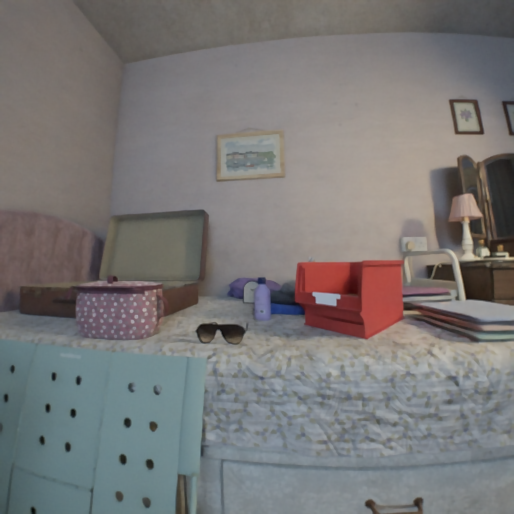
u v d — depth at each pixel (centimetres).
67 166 120.7
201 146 149.9
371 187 134.2
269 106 146.4
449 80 133.2
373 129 136.8
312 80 144.4
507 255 95.7
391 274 65.3
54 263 106.0
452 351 42.2
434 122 132.4
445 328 54.5
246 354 46.8
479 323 46.3
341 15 131.3
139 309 53.6
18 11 85.6
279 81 147.1
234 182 144.9
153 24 135.2
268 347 49.2
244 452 45.7
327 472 43.0
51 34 104.3
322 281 73.1
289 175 140.9
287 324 68.0
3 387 47.6
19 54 89.8
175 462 39.1
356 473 42.2
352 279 84.8
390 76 138.2
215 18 134.0
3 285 82.9
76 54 121.6
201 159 149.1
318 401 41.7
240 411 43.7
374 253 130.9
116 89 158.1
